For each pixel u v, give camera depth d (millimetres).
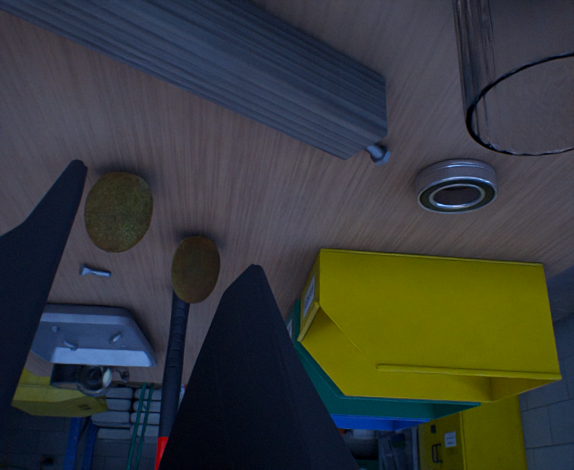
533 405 3973
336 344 728
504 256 617
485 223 545
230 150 442
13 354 72
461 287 607
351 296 590
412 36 327
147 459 6710
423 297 598
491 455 3966
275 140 428
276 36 308
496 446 3996
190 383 134
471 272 616
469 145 426
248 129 416
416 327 584
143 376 1332
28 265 85
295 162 455
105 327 933
